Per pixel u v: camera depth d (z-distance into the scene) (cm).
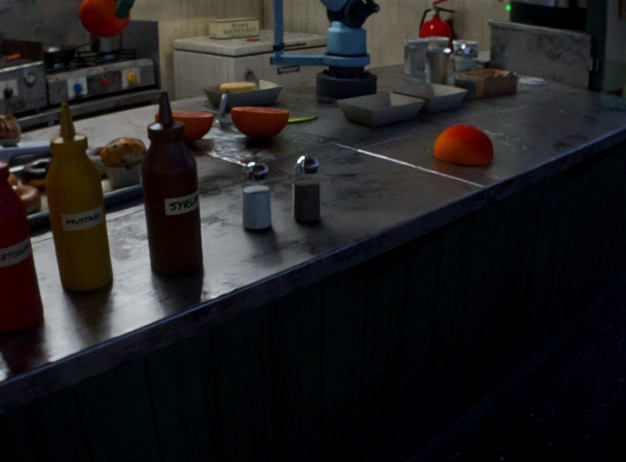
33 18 295.1
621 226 234.2
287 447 124.1
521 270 174.5
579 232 199.9
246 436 114.7
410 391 150.6
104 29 123.3
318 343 120.9
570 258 200.3
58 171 63.9
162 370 96.9
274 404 117.5
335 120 139.5
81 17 122.9
